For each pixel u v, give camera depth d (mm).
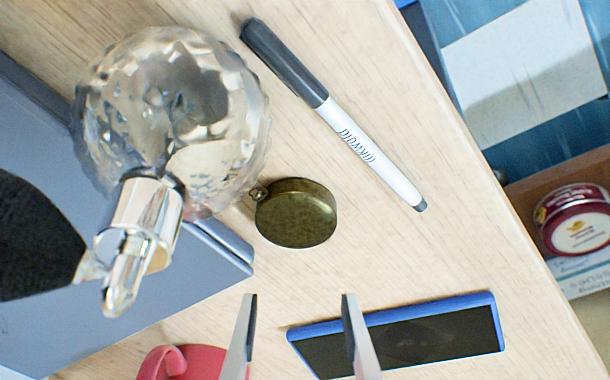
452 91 752
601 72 1076
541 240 1254
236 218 304
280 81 239
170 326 387
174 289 311
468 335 370
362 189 286
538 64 1062
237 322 178
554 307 364
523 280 342
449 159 270
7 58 224
